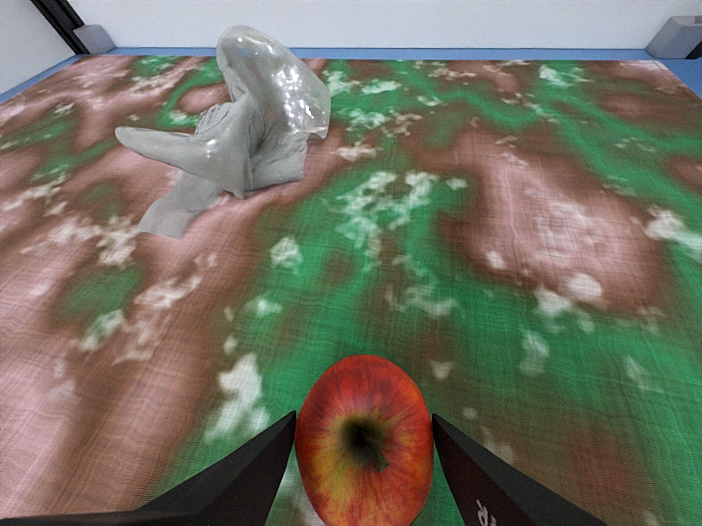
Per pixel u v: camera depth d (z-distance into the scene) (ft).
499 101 0.987
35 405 0.495
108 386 0.503
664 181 0.708
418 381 0.476
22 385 0.518
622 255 0.590
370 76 1.174
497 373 0.475
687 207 0.655
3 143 1.053
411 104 1.017
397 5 1.197
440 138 0.882
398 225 0.681
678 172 0.724
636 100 0.932
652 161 0.754
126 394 0.494
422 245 0.639
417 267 0.608
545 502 0.181
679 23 1.014
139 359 0.528
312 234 0.681
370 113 0.999
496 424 0.433
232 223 0.720
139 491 0.414
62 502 0.411
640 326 0.504
